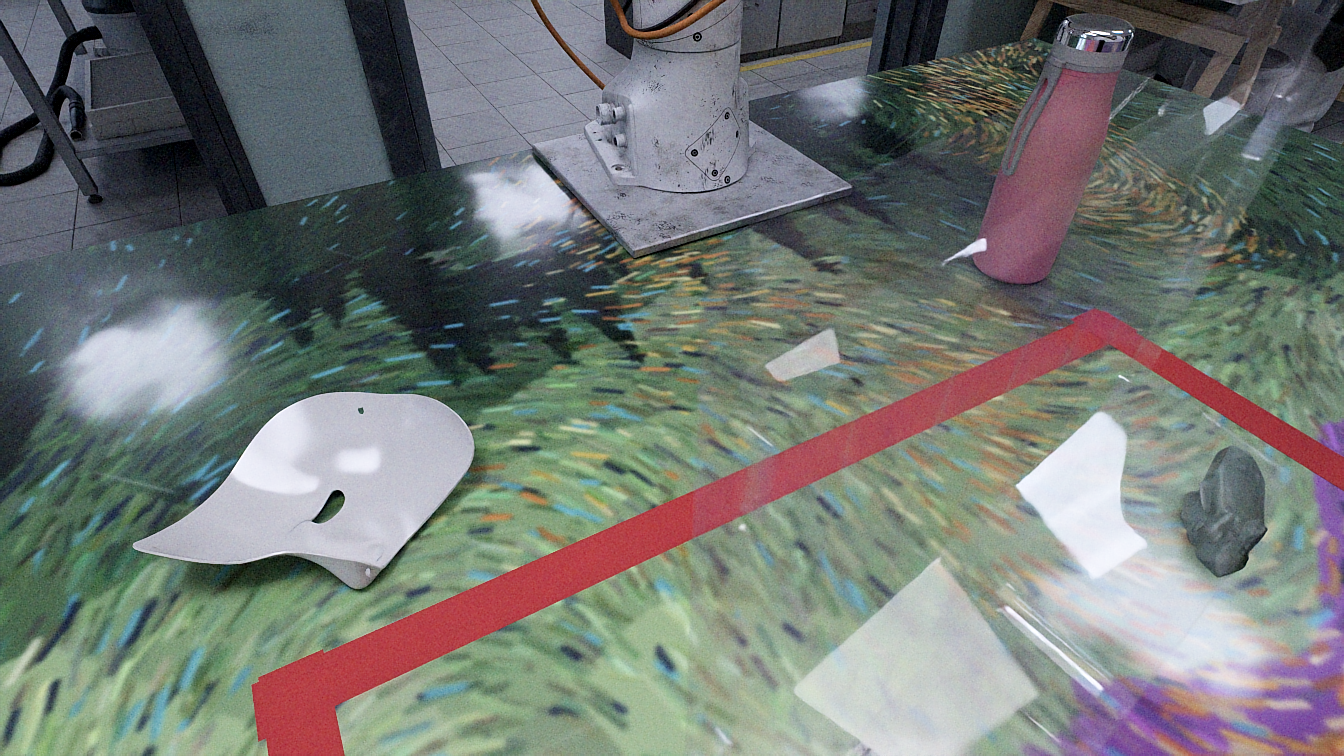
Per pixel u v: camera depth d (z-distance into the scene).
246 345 0.606
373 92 1.598
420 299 0.655
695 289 0.668
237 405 0.552
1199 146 0.902
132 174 2.613
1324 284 0.678
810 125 0.945
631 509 0.480
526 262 0.701
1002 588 0.437
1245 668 0.400
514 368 0.585
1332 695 0.389
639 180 0.790
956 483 0.498
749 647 0.408
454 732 0.373
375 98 1.607
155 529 0.467
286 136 1.574
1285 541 0.463
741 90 0.777
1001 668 0.400
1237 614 0.425
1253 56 2.024
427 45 3.682
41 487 0.492
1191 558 0.453
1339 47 2.646
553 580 0.440
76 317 0.633
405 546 0.458
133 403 0.553
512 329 0.623
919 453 0.518
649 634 0.414
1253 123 0.955
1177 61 3.087
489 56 3.563
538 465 0.508
